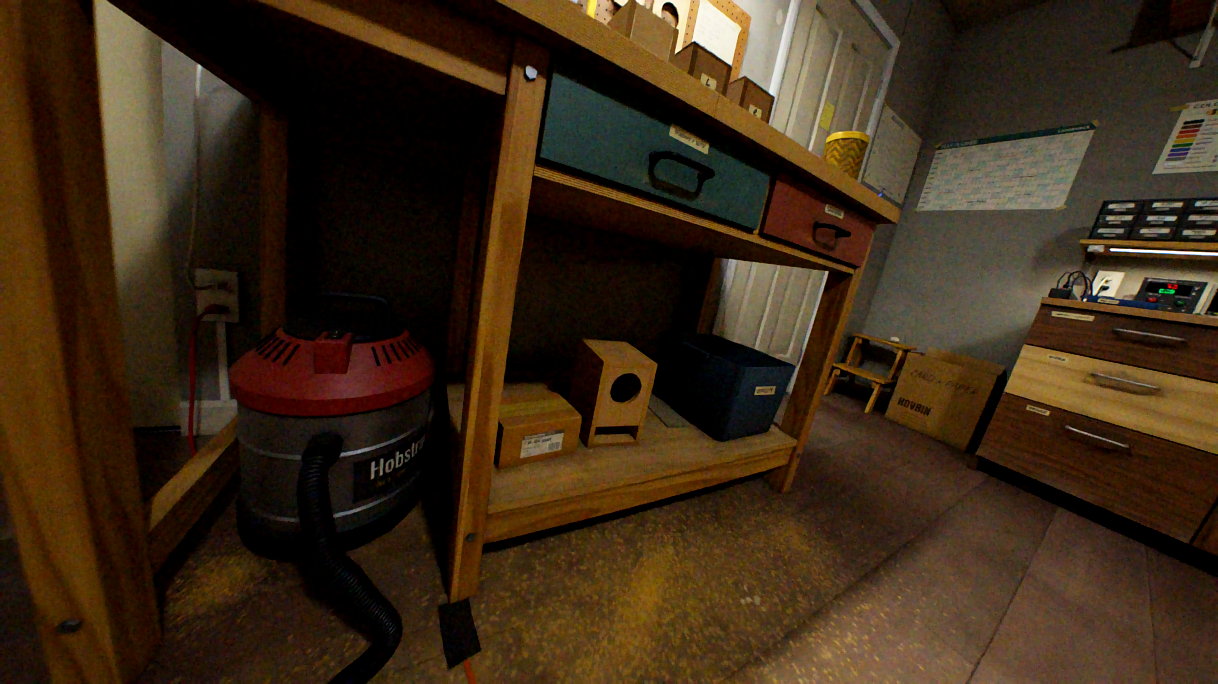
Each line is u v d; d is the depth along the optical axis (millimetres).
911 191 2081
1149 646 655
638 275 1251
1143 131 1358
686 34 1064
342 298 571
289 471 471
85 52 261
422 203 864
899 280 2109
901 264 2105
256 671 393
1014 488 1277
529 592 562
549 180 426
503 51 372
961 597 706
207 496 487
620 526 748
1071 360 1164
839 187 666
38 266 247
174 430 749
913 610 655
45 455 273
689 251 1245
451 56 350
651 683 464
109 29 569
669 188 503
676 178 504
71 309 270
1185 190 1267
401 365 554
